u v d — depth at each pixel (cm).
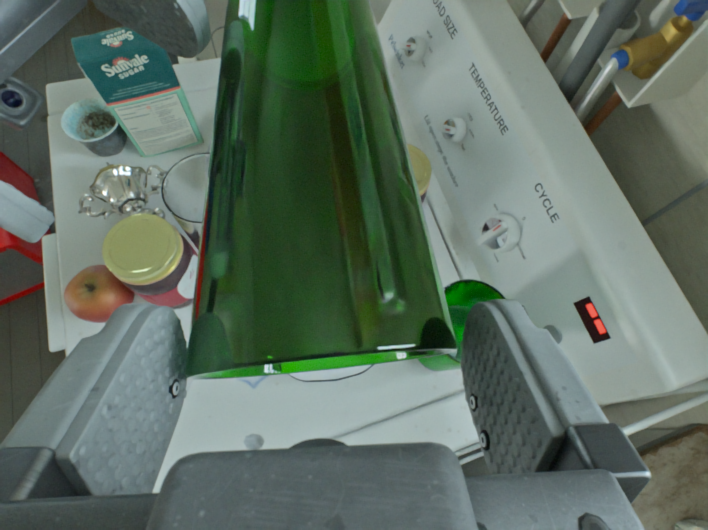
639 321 42.0
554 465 8.3
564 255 47.6
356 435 49.5
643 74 50.1
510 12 57.1
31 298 139.3
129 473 9.1
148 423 9.9
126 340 9.4
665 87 47.6
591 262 45.1
